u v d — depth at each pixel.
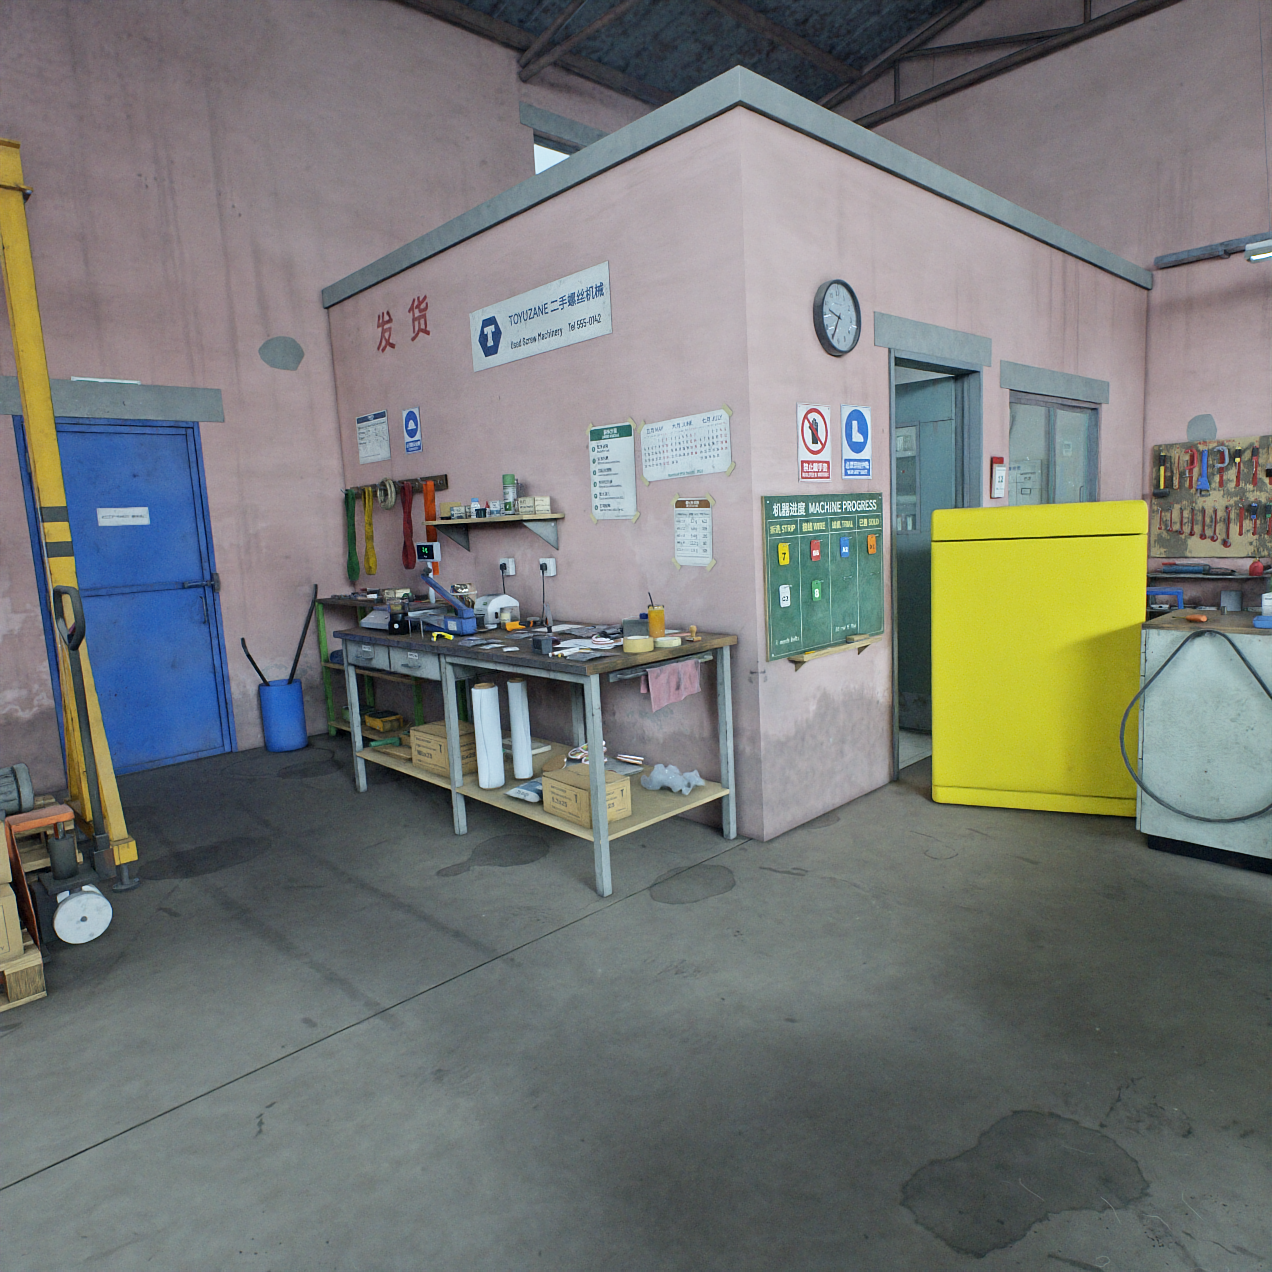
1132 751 3.498
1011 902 2.861
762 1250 1.565
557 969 2.584
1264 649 2.884
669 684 3.126
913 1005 2.304
